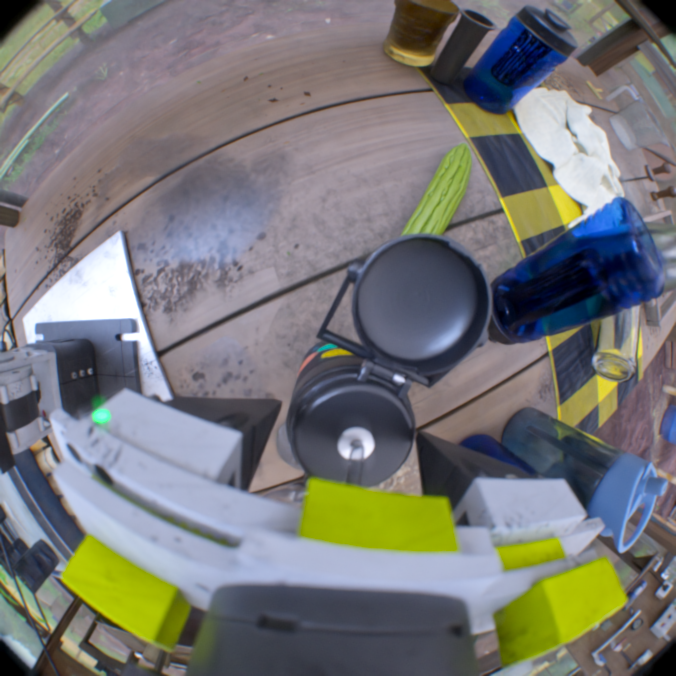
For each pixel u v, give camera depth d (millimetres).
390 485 309
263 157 262
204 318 275
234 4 808
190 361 278
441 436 307
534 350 308
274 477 297
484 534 52
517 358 306
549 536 57
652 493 94
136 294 260
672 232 96
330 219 275
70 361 203
